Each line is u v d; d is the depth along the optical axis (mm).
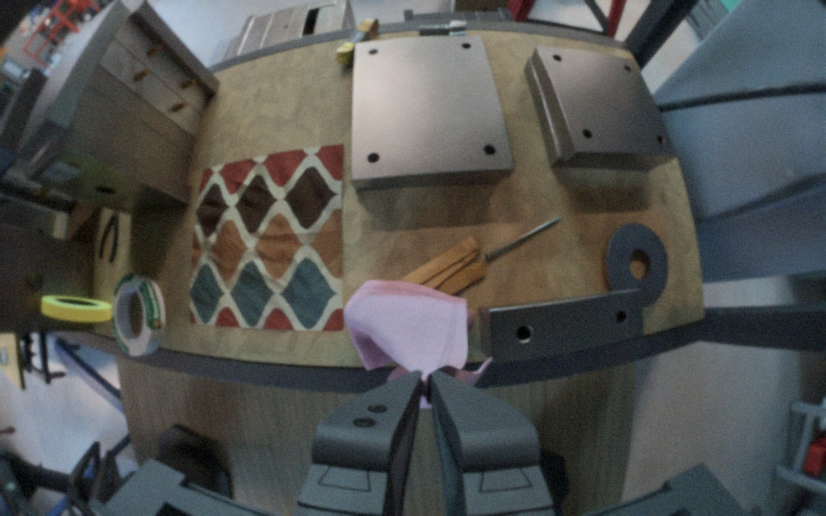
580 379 382
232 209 308
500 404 76
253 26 531
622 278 263
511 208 294
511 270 283
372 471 55
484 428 61
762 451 583
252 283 292
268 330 283
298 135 321
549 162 299
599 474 347
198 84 315
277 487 368
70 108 123
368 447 57
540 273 281
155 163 258
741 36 162
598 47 333
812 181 128
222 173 318
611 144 246
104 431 777
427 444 378
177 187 288
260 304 287
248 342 282
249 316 286
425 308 232
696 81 283
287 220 301
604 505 331
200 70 298
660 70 970
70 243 260
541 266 282
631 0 1081
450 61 280
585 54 268
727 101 194
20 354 516
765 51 134
